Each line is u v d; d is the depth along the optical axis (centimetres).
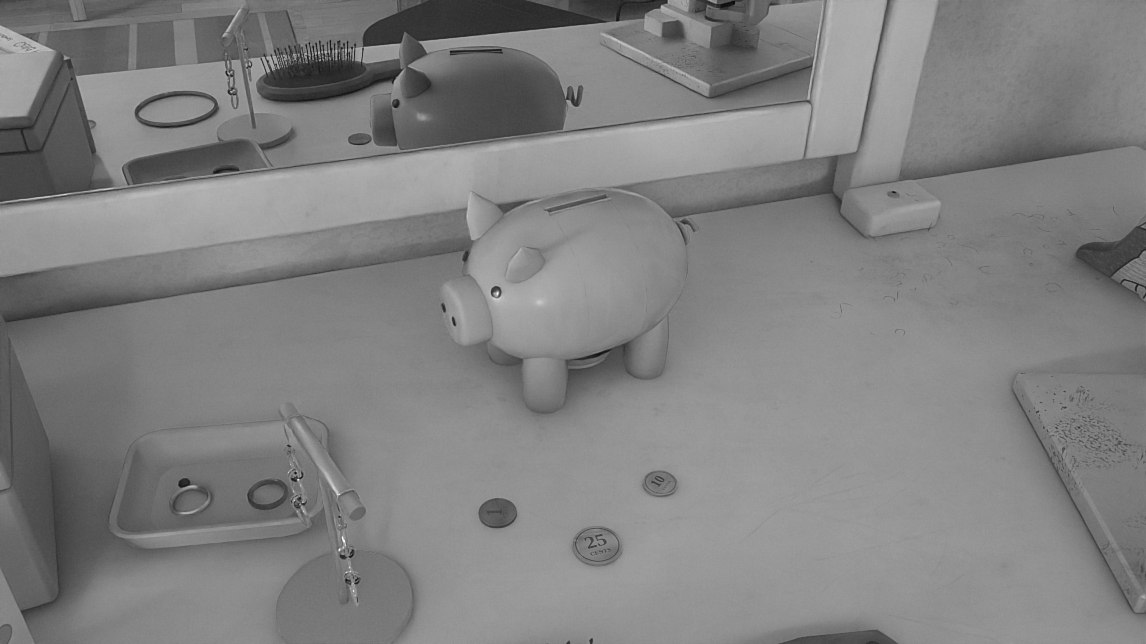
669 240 55.7
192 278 68.4
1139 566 47.6
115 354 61.0
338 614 45.5
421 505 51.6
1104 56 82.7
